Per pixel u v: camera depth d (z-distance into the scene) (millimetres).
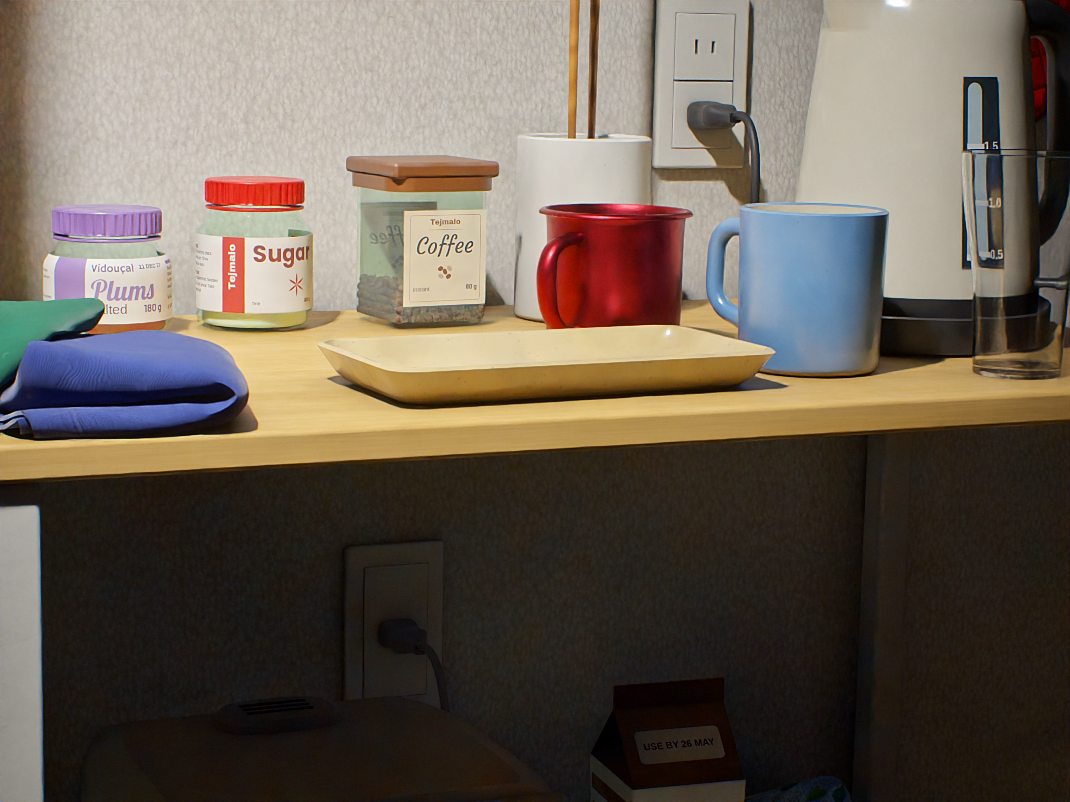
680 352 1265
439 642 1569
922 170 1334
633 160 1439
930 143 1333
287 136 1480
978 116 1335
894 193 1339
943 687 1750
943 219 1335
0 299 1423
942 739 1757
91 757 1300
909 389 1212
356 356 1144
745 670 1678
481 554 1580
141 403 1036
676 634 1650
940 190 1334
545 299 1294
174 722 1341
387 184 1389
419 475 1552
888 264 1341
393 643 1524
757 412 1148
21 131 1413
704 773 1302
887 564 1668
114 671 1489
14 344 1053
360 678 1550
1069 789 1812
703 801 1300
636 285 1310
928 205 1335
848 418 1169
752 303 1253
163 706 1506
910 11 1333
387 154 1508
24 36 1405
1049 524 1765
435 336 1228
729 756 1313
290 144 1481
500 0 1523
